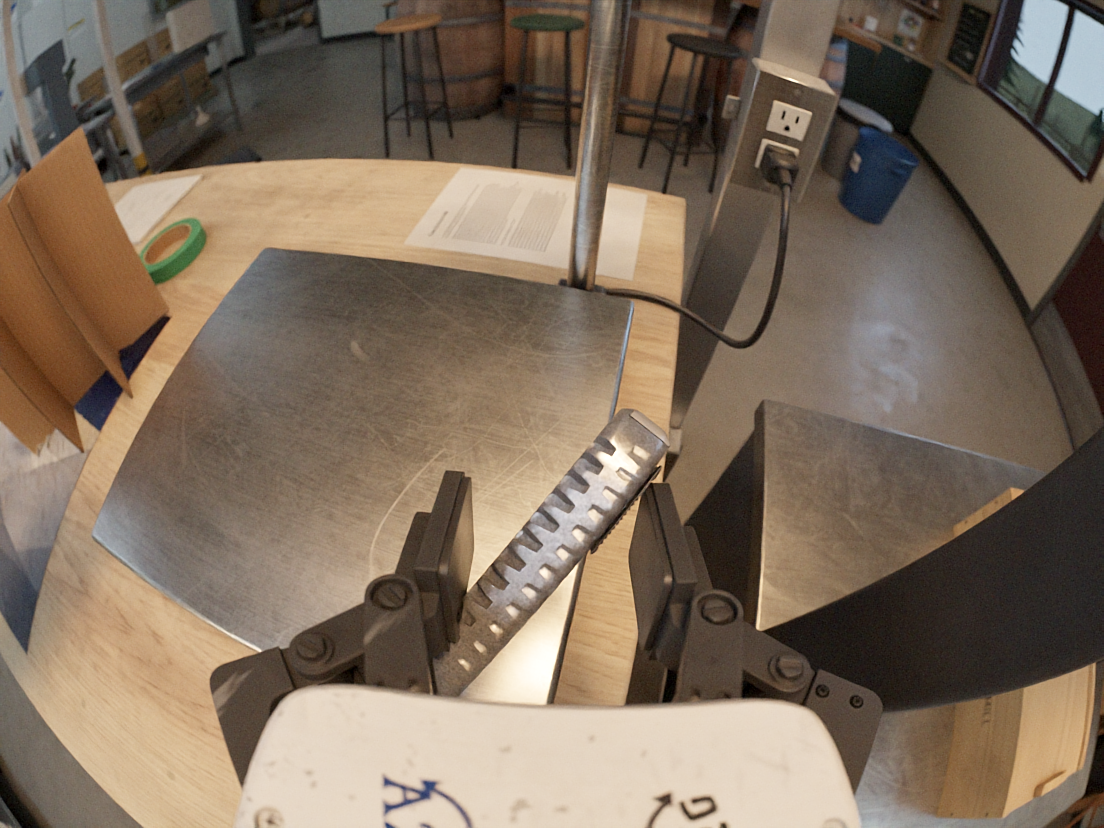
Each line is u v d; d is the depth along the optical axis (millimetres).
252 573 228
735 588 478
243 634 207
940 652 147
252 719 65
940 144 2811
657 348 410
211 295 426
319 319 336
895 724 310
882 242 2101
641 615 121
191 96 2972
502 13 1989
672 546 110
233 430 278
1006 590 120
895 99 3107
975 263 2193
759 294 1742
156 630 238
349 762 52
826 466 469
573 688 259
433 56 2047
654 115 1946
